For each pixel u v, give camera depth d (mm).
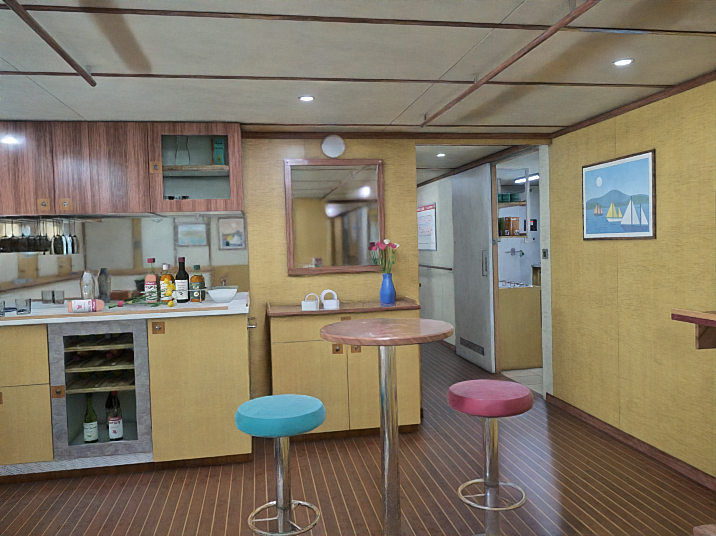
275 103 3049
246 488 2968
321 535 2467
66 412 3096
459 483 2950
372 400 3652
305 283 3884
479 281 5525
